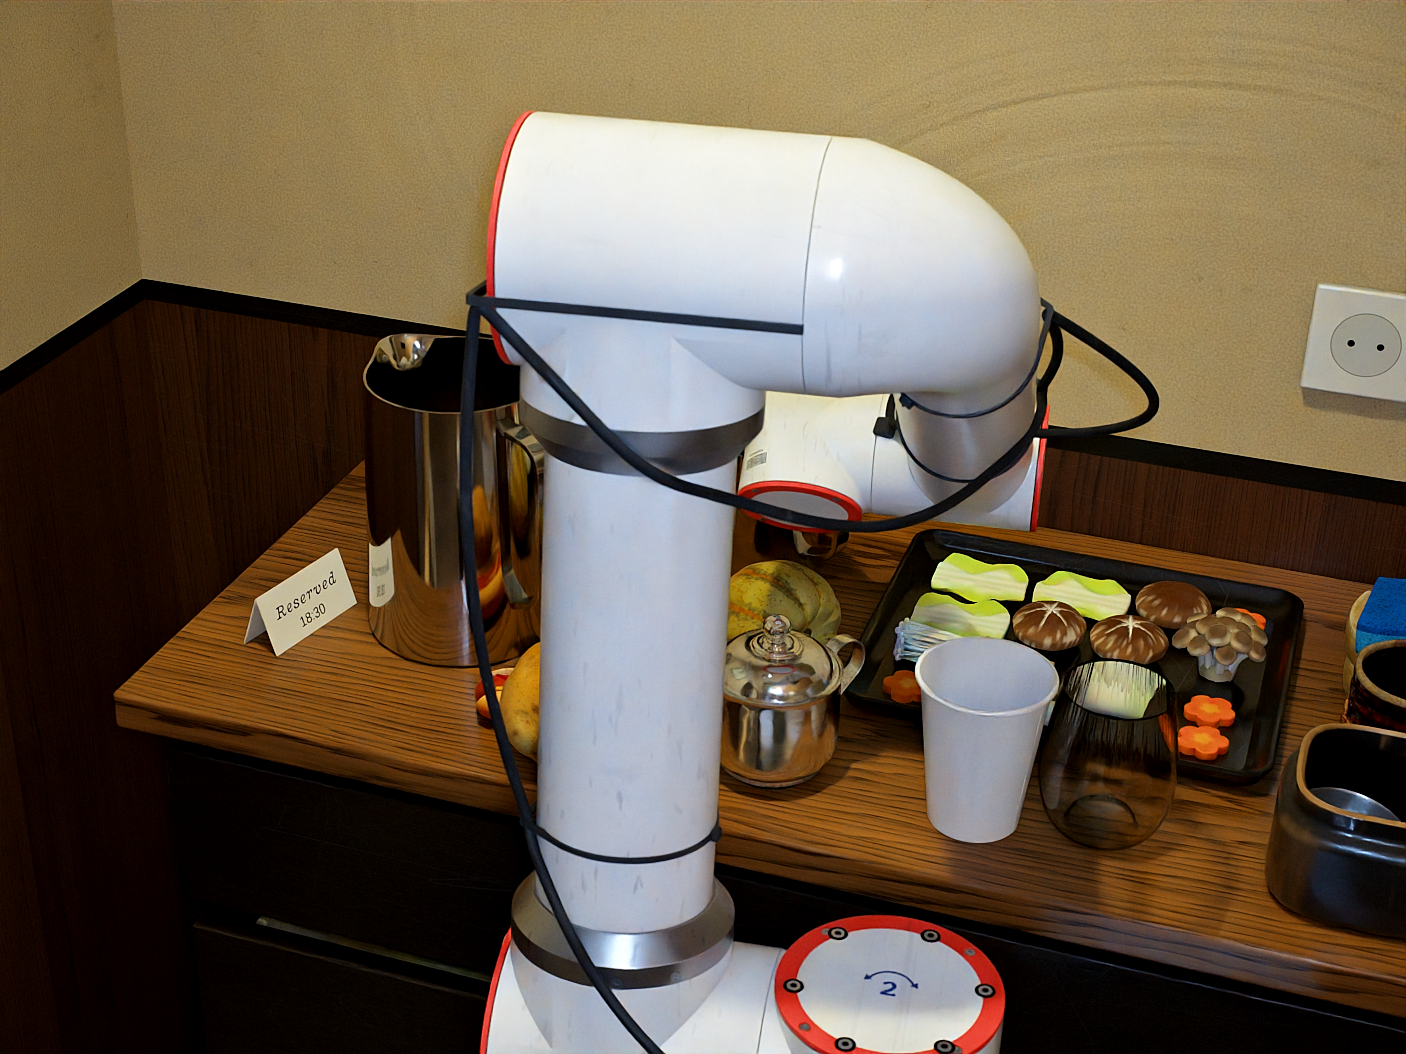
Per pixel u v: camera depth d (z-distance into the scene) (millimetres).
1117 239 1623
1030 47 1579
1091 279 1644
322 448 1956
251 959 1609
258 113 1818
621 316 930
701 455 965
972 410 1045
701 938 1073
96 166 1836
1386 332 1577
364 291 1865
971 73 1602
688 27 1658
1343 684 1550
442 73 1745
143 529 2013
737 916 1436
